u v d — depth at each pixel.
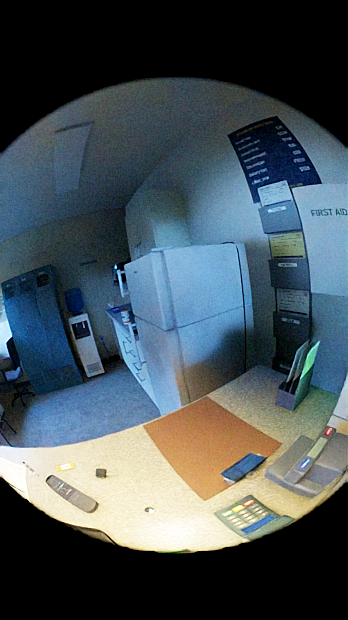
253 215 0.953
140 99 0.420
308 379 0.427
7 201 0.984
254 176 0.810
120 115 0.595
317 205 0.477
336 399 0.363
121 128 0.795
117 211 2.881
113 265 2.722
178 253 0.880
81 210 2.430
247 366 1.225
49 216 2.106
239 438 0.386
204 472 0.304
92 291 2.919
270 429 0.384
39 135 0.343
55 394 2.245
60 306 2.540
